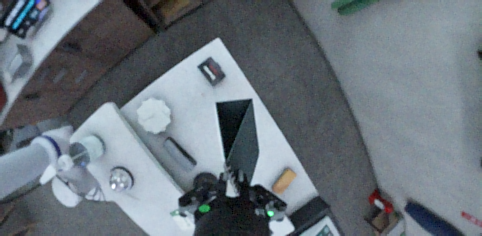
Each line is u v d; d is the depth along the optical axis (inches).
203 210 7.06
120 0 28.18
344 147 72.54
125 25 37.07
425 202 46.86
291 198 30.28
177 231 21.37
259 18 59.82
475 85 18.71
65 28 22.62
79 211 59.29
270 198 8.22
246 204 7.26
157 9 50.19
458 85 22.65
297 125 67.51
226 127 15.44
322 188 73.94
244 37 60.12
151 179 19.88
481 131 20.00
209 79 24.85
